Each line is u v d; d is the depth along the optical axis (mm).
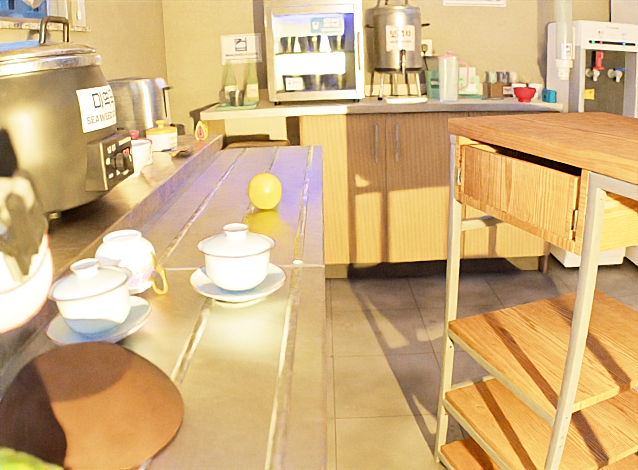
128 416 409
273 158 1607
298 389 500
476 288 2691
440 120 2578
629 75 2552
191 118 3133
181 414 458
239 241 682
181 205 1154
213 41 2999
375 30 2691
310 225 980
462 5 2898
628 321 1301
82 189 894
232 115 2578
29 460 268
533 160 1280
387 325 2379
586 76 2616
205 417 463
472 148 1185
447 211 2711
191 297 706
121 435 398
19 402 400
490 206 1150
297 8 2530
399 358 2113
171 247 891
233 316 650
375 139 2572
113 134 955
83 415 393
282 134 3137
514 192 1060
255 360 553
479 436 1294
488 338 1289
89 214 919
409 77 3030
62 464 375
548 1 2865
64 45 850
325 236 2767
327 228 2754
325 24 2557
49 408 391
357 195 2700
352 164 2655
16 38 1439
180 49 3015
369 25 2673
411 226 2739
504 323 1355
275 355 561
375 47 2722
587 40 2441
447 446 1507
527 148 1006
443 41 2963
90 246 761
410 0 2901
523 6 2882
